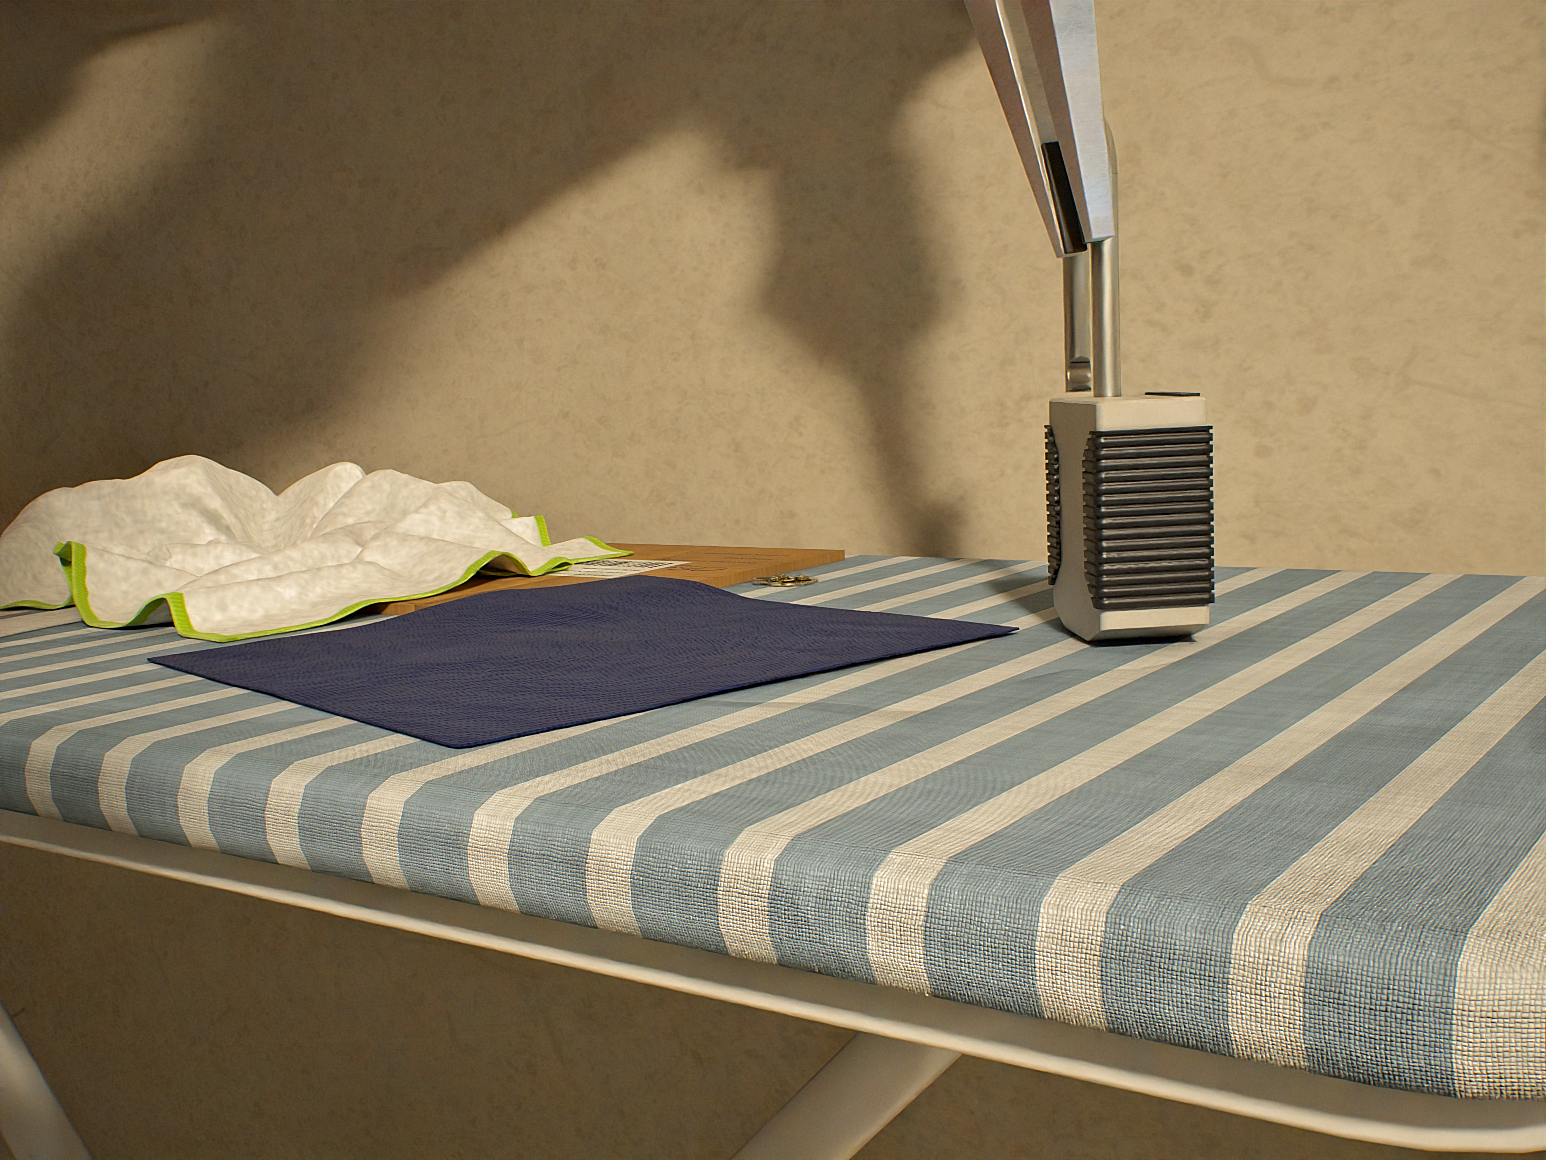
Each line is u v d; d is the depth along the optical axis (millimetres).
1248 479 649
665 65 780
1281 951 234
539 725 383
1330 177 616
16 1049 759
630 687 421
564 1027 900
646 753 355
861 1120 526
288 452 967
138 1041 1133
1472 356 597
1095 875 259
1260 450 645
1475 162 588
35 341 1095
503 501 875
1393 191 605
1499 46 579
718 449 792
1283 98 622
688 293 790
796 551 689
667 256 794
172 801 375
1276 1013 234
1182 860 264
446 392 888
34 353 1097
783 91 745
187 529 709
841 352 746
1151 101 651
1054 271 683
